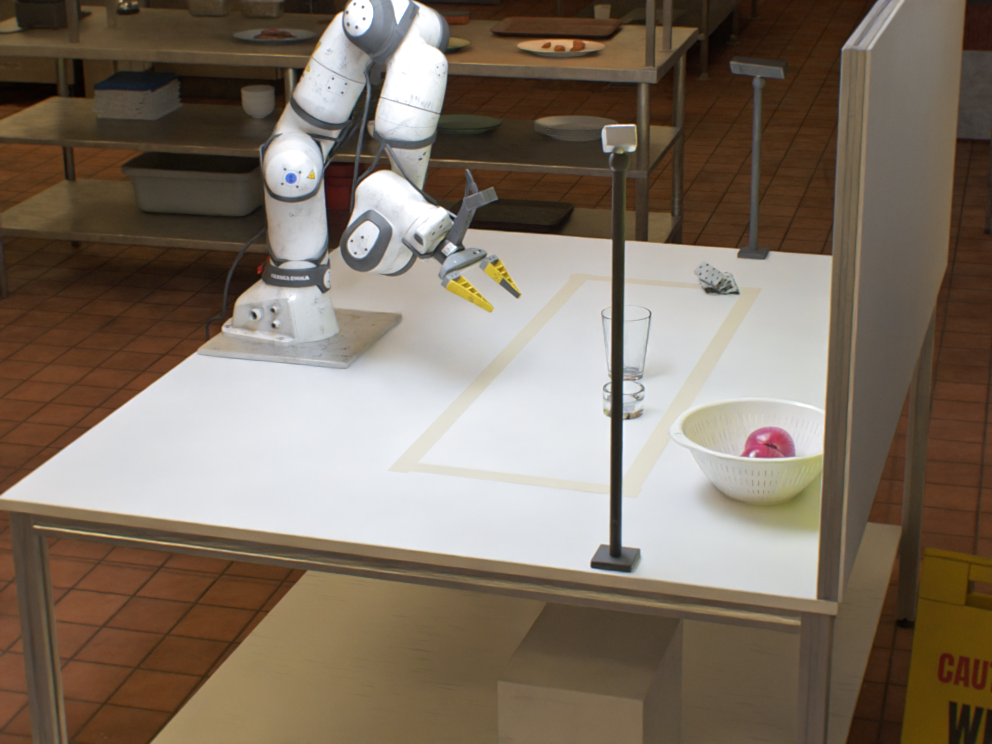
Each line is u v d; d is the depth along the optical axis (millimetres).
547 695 3099
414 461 3122
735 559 2768
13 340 6302
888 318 2926
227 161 6973
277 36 6308
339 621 3918
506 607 3969
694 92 9848
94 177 8323
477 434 3230
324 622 3915
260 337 3645
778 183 8104
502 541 2833
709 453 2874
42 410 5702
